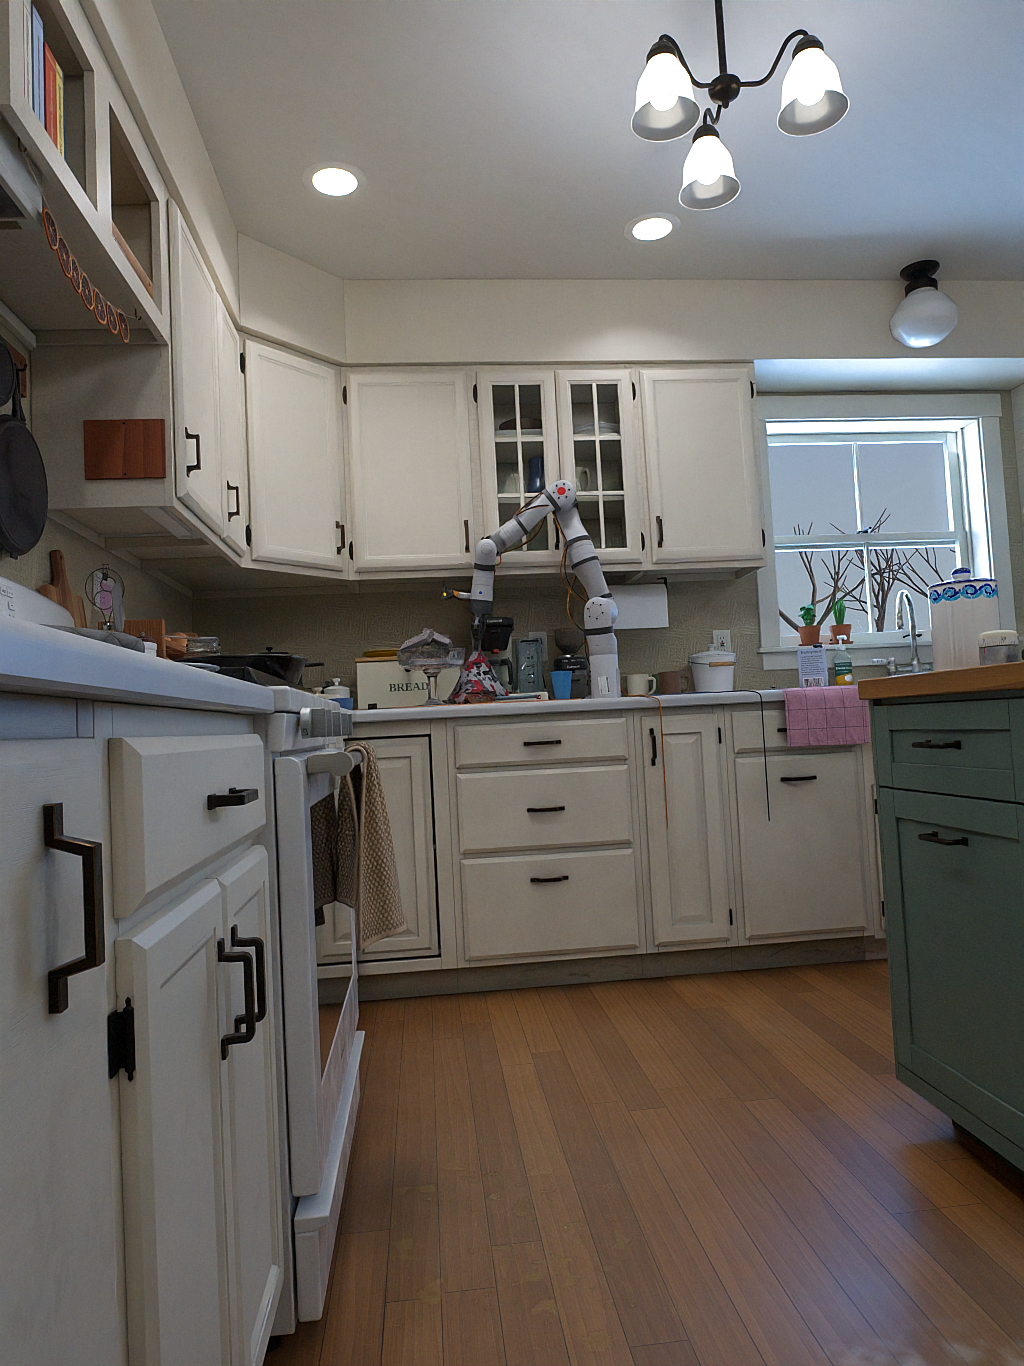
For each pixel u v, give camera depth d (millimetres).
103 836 640
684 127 1801
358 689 3116
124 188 1961
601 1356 1174
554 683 3025
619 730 2835
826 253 3116
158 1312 650
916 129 2463
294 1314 1200
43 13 1478
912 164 2623
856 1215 1472
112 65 1684
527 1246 1434
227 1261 862
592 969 2873
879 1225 1439
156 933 698
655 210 2800
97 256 1701
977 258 3201
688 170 1995
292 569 2911
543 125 2373
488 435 3149
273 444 2870
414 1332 1240
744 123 2405
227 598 3349
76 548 2223
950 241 3074
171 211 2061
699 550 3202
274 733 1236
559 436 3182
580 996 2735
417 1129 1877
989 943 1489
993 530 3650
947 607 1679
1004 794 1424
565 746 2815
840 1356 1150
